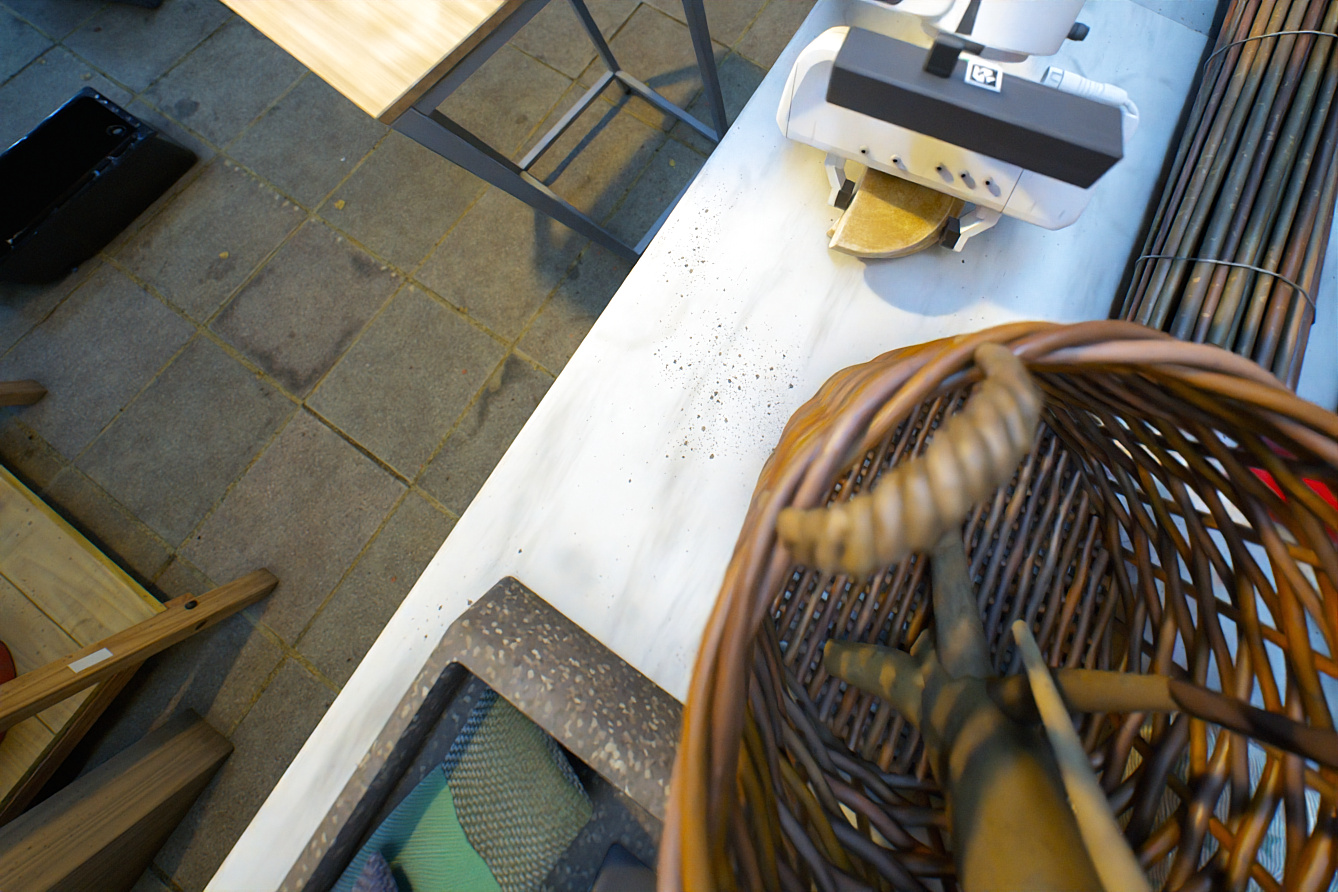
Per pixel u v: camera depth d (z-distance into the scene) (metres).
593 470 0.325
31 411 1.136
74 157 1.282
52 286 1.227
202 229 1.288
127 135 1.349
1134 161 0.417
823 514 0.115
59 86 1.405
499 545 0.309
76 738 0.854
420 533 1.089
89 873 0.773
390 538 1.084
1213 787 0.221
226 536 1.074
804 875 0.194
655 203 1.364
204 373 1.177
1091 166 0.196
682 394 0.342
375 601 1.046
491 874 0.228
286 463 1.123
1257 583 0.223
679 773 0.127
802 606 0.305
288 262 1.270
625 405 0.338
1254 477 0.206
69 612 0.873
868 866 0.221
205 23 1.493
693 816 0.124
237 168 1.346
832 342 0.358
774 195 0.393
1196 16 0.479
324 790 0.269
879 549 0.092
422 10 0.445
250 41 1.478
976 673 0.233
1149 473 0.271
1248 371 0.168
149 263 1.255
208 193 1.321
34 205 1.261
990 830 0.171
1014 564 0.308
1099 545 0.322
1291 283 0.286
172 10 1.503
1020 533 0.315
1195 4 0.483
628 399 0.340
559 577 0.305
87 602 0.879
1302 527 0.195
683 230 0.381
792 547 0.132
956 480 0.089
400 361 1.203
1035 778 0.185
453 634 0.249
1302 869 0.186
